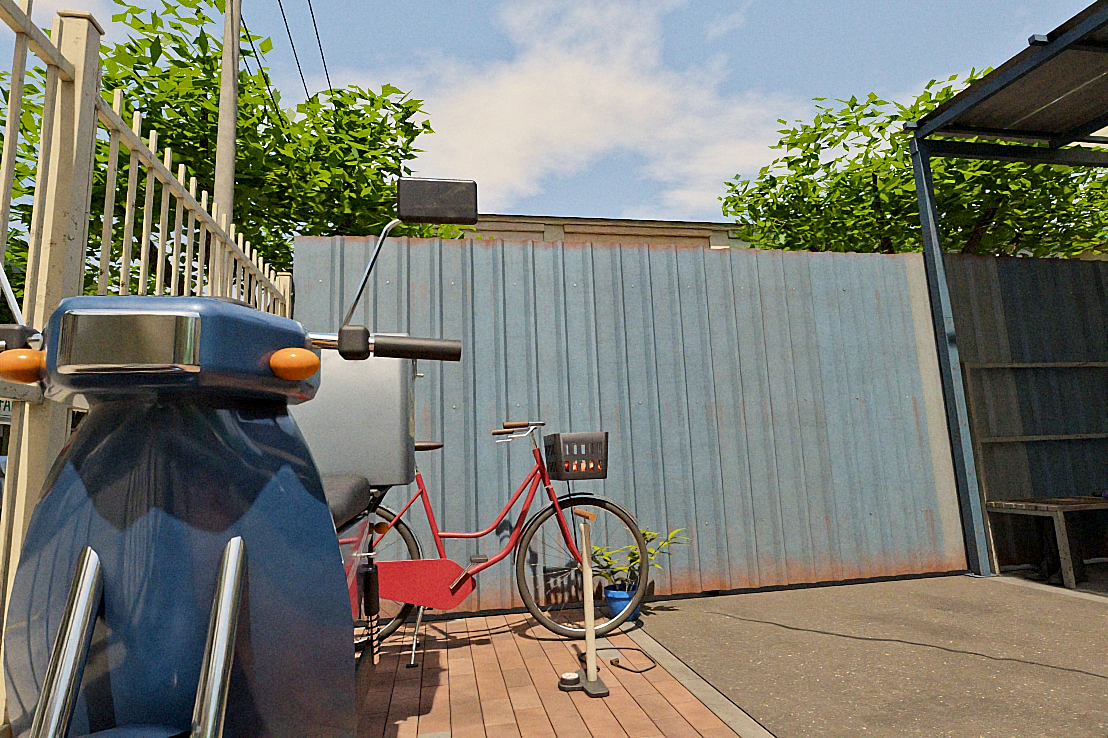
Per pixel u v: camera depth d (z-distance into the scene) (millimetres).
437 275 3631
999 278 4418
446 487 3462
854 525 3882
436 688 2303
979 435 4077
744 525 3747
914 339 4171
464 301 3648
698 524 3698
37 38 1291
